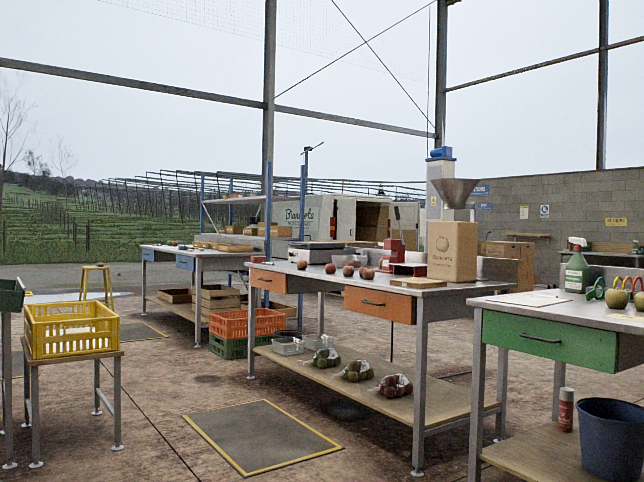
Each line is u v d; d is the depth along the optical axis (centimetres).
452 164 729.2
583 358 166.3
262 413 308.0
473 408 206.2
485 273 284.4
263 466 239.5
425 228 747.2
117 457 245.4
